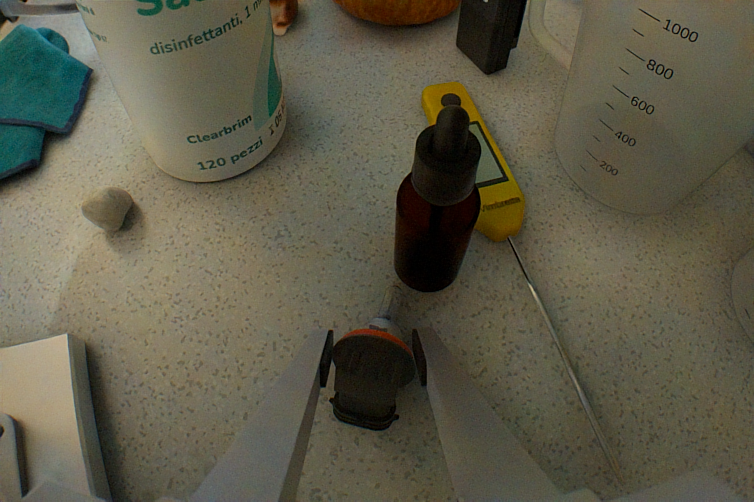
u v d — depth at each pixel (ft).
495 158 0.721
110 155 0.727
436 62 1.027
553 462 0.341
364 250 0.613
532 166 0.758
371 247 0.618
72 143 0.738
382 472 0.343
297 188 0.708
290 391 0.292
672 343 0.451
